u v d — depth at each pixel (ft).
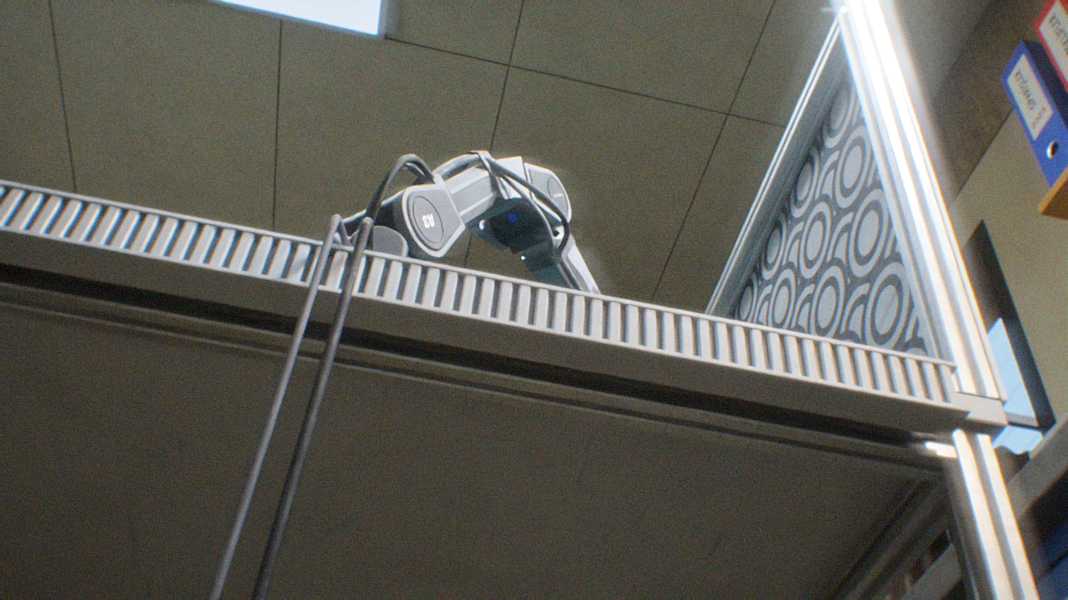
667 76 8.868
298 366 2.306
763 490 2.669
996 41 7.931
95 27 8.956
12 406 2.657
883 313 3.230
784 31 8.490
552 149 9.499
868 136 3.628
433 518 2.873
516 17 8.585
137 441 2.723
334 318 1.972
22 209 2.170
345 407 2.558
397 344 2.312
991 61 7.946
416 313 2.197
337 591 3.196
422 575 3.091
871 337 3.286
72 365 2.523
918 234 2.876
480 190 3.230
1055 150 5.311
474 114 9.292
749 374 2.253
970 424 2.428
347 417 2.585
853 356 2.354
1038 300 6.724
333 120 9.453
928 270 2.773
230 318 2.243
